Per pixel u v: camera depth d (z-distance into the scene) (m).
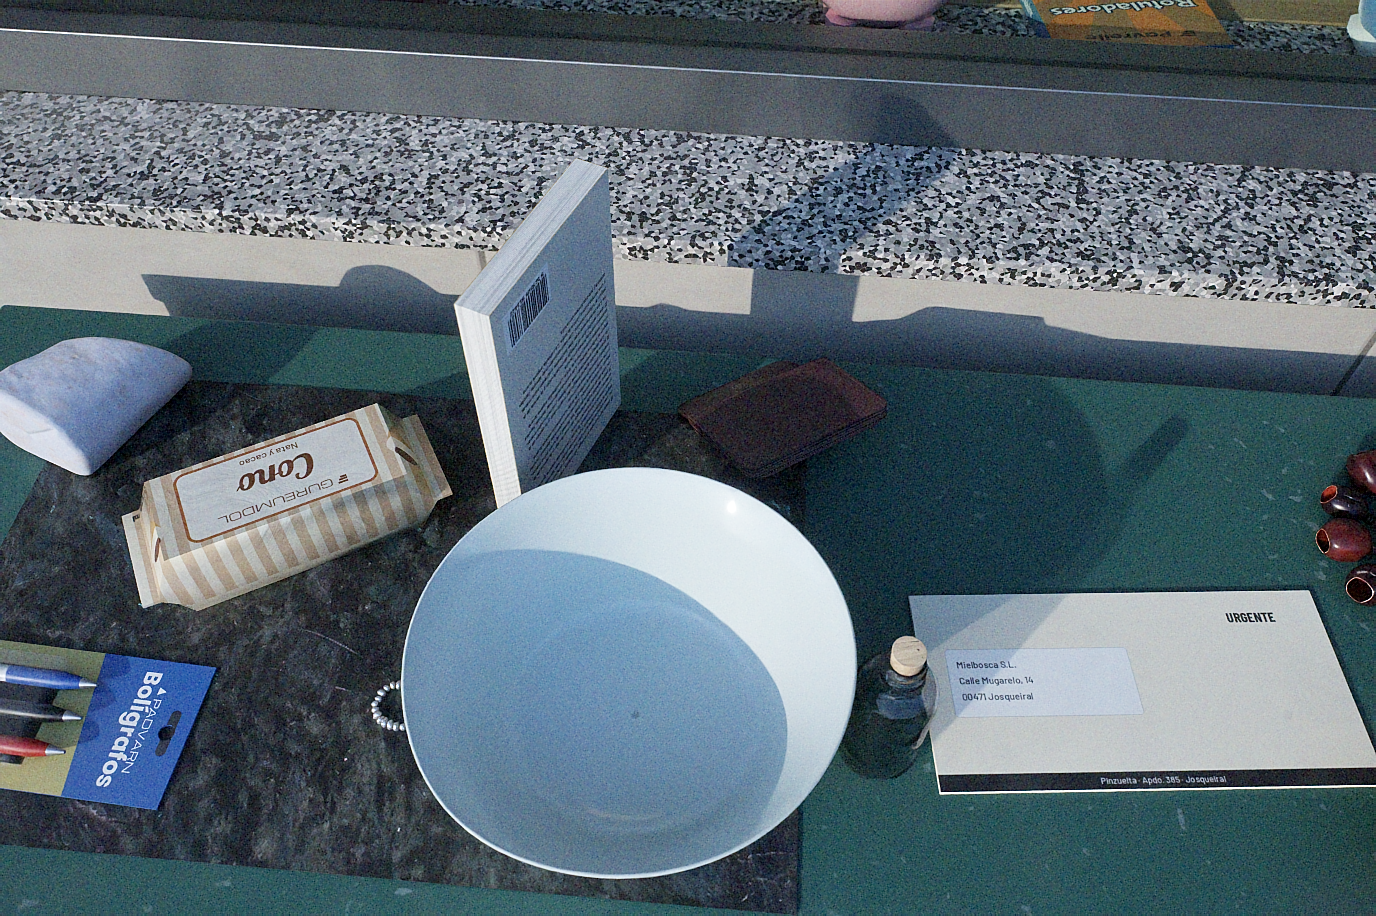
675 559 0.576
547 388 0.580
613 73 0.747
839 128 0.767
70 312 0.739
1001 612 0.608
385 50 0.749
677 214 0.728
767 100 0.754
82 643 0.592
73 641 0.593
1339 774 0.556
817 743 0.486
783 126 0.769
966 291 0.754
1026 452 0.678
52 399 0.624
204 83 0.780
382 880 0.522
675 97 0.758
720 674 0.570
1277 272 0.702
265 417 0.686
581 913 0.514
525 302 0.520
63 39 0.761
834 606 0.520
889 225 0.724
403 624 0.601
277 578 0.612
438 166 0.755
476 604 0.539
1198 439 0.685
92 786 0.545
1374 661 0.596
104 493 0.650
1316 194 0.747
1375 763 0.559
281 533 0.585
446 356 0.719
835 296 0.767
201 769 0.552
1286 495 0.660
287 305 0.819
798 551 0.539
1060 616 0.607
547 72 0.751
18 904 0.514
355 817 0.538
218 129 0.776
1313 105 0.724
